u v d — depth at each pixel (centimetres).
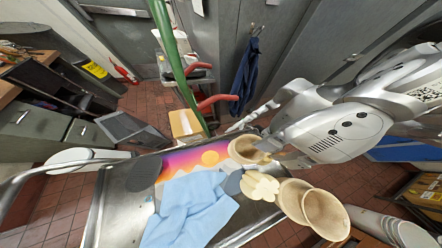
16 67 59.6
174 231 20.8
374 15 51.9
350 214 90.8
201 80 70.0
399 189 116.8
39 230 71.6
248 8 37.9
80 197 84.1
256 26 44.2
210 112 127.8
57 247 68.1
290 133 10.5
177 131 57.0
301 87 29.2
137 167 26.6
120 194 25.6
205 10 44.6
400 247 64.5
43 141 65.9
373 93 7.8
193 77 69.8
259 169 33.1
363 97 8.2
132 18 121.1
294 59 63.6
